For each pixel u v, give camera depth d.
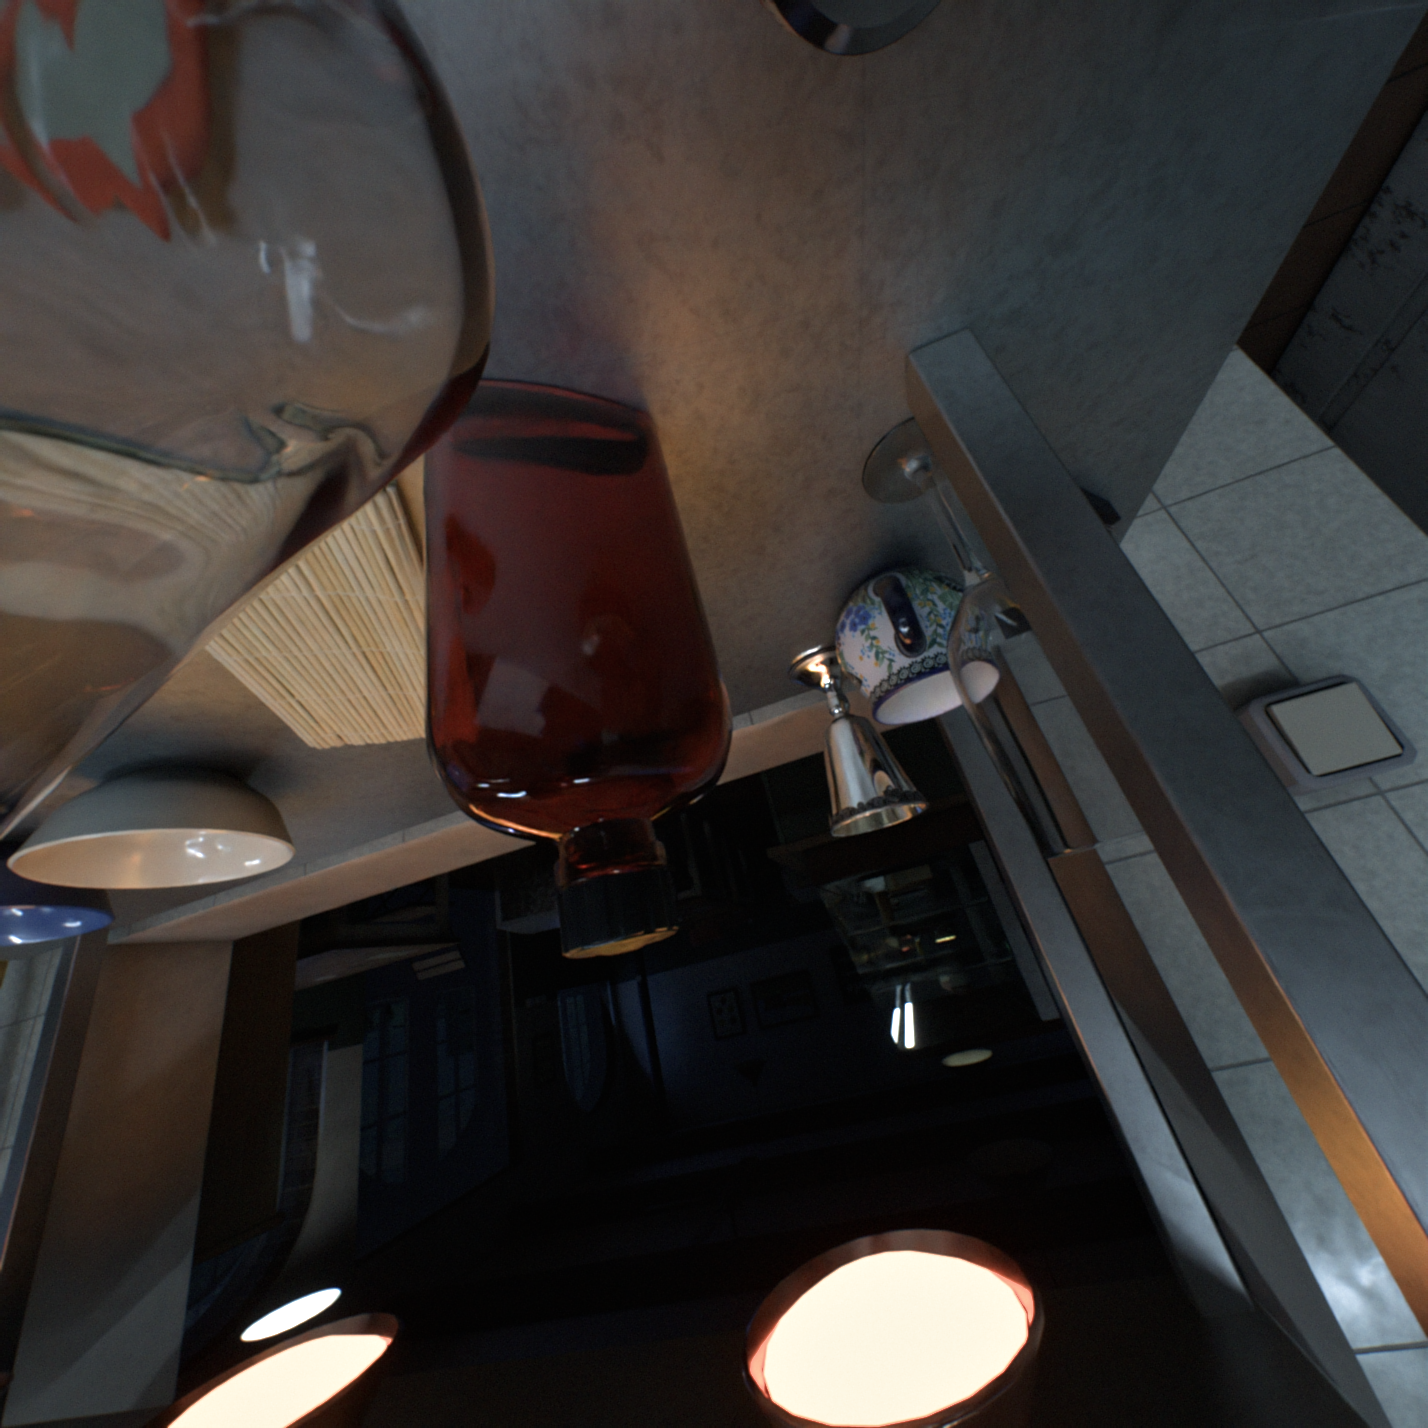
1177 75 0.176
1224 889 0.146
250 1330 2.252
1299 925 0.139
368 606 0.291
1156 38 0.167
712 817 4.875
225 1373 0.346
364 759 0.456
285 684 0.333
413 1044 4.256
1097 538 0.188
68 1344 0.615
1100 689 0.174
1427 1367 0.319
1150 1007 0.457
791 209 0.184
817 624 0.430
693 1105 6.049
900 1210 3.156
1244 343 1.500
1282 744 0.405
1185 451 0.546
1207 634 0.484
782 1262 2.758
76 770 0.376
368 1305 3.165
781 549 0.340
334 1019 3.509
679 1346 0.395
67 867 0.389
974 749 0.444
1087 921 0.540
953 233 0.202
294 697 0.347
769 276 0.201
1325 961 0.136
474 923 5.272
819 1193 3.627
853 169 0.178
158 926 0.733
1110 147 0.189
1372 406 1.382
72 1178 0.656
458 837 0.689
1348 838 0.410
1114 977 0.519
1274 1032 0.145
